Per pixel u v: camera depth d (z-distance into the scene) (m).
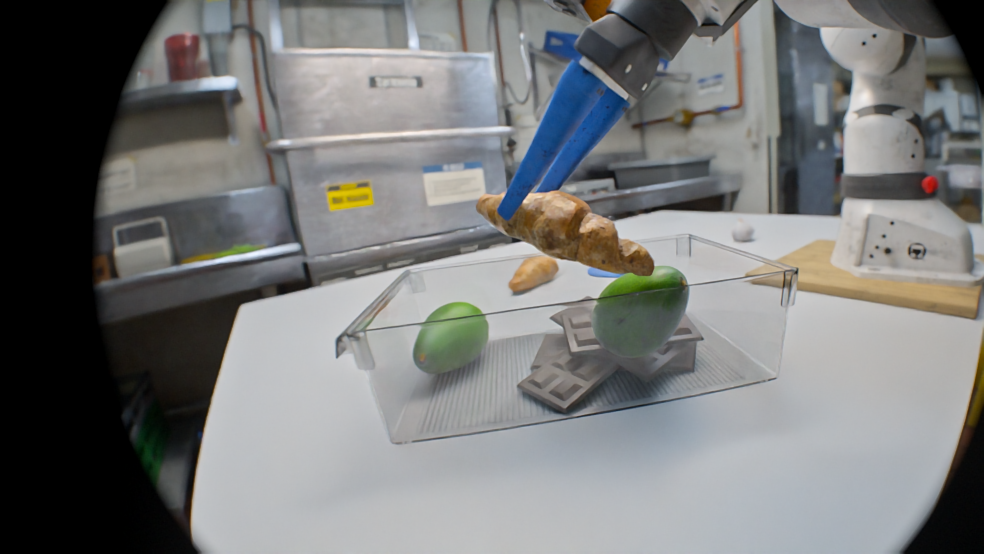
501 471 0.268
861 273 0.516
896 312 0.427
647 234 1.097
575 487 0.247
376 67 1.094
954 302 0.391
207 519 0.222
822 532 0.185
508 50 2.124
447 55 1.207
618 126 2.641
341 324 0.611
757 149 2.126
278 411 0.365
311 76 1.001
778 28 2.501
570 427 0.309
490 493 0.248
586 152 0.339
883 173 0.503
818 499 0.207
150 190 1.311
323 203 1.059
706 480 0.238
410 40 1.736
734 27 1.981
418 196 1.208
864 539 0.173
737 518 0.206
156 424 1.161
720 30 0.276
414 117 1.174
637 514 0.220
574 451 0.281
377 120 1.115
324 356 0.492
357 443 0.310
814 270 0.575
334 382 0.419
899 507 0.184
